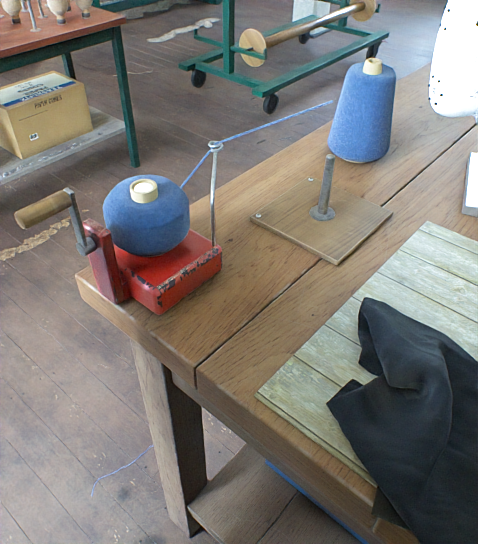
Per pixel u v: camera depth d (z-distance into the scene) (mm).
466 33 543
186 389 744
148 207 562
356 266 672
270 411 504
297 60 3698
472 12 530
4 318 1743
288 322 595
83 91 2217
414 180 837
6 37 1839
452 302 617
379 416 486
